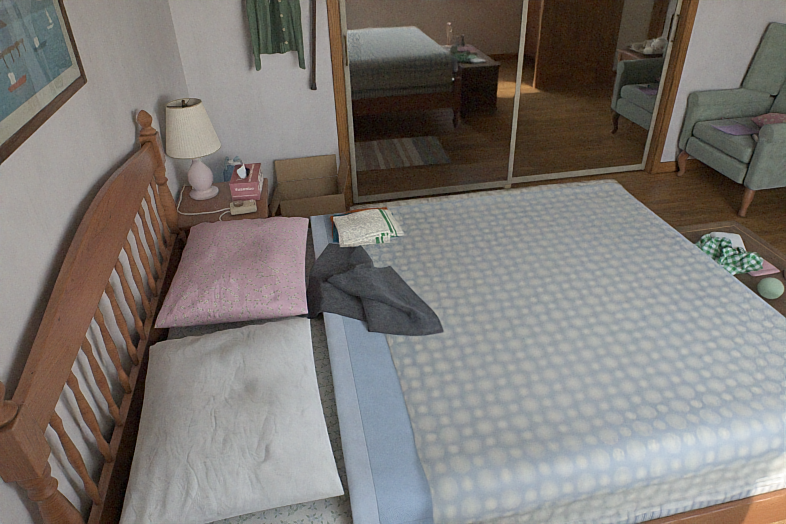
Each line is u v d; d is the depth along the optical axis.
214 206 2.400
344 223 2.109
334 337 1.614
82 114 1.504
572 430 1.300
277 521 1.187
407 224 2.175
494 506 1.190
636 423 1.321
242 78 3.149
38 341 1.019
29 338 1.081
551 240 2.046
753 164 3.273
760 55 3.611
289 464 1.165
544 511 1.254
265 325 1.544
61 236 1.282
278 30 2.949
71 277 1.164
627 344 1.555
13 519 0.944
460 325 1.641
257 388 1.320
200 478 1.136
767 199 3.668
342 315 1.696
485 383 1.443
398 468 1.233
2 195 1.047
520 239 2.056
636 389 1.413
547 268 1.892
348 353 1.555
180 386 1.327
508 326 1.631
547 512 1.260
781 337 1.565
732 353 1.508
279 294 1.697
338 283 1.800
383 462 1.247
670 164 4.035
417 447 1.277
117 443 1.309
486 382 1.446
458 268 1.897
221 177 3.434
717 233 2.347
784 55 3.602
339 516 1.197
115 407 1.323
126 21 2.043
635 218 2.163
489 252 1.985
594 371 1.470
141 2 2.301
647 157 4.041
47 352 1.019
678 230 2.405
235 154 3.375
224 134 3.297
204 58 3.053
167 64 2.668
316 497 1.156
